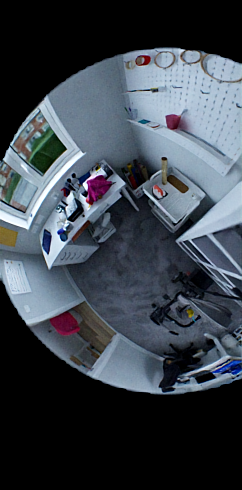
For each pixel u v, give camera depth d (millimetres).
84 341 710
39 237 712
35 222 574
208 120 326
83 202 794
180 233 1485
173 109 378
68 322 637
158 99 349
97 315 1073
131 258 1383
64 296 787
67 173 690
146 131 745
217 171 559
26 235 471
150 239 1455
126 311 1157
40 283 510
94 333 907
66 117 250
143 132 785
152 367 464
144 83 239
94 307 1120
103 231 1392
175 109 372
